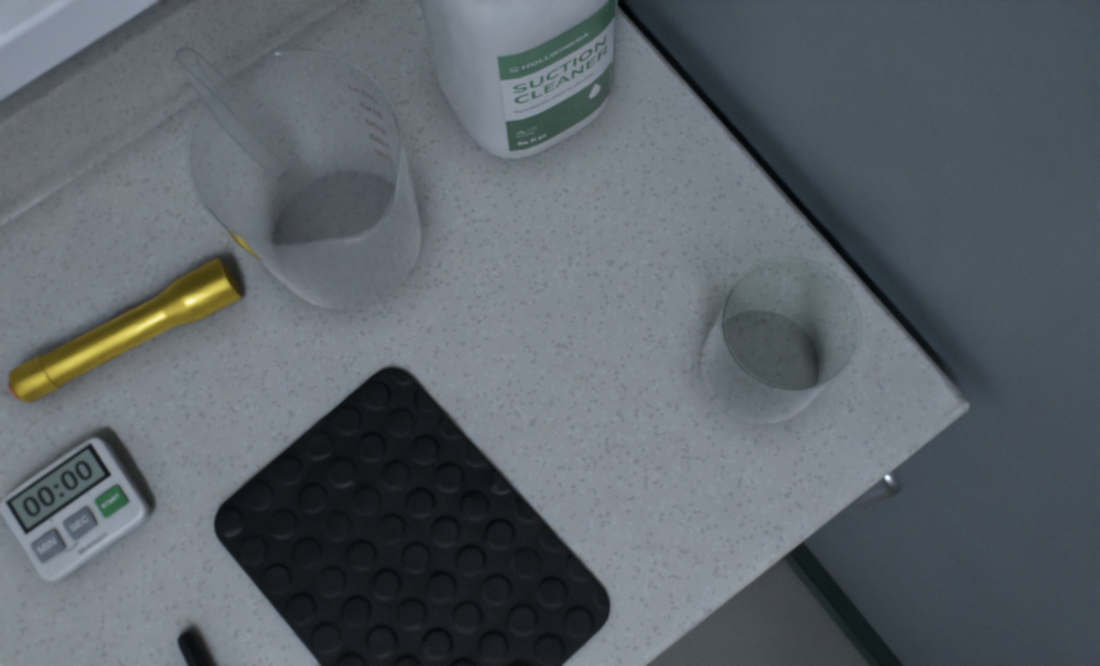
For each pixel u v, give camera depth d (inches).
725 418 27.20
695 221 28.61
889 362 27.50
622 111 29.49
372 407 27.31
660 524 26.54
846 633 58.09
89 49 26.77
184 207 29.00
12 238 28.86
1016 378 26.26
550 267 28.35
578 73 26.02
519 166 29.12
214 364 27.83
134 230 28.85
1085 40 17.48
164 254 28.66
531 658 25.63
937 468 34.09
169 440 27.33
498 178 29.04
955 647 44.50
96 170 29.34
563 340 27.82
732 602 58.76
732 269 28.23
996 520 32.71
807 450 26.95
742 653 58.05
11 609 26.31
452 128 29.46
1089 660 33.39
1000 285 24.25
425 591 26.09
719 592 26.08
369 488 26.77
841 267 28.19
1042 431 26.82
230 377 27.73
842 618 58.05
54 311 28.30
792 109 27.36
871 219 27.46
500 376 27.60
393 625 25.89
